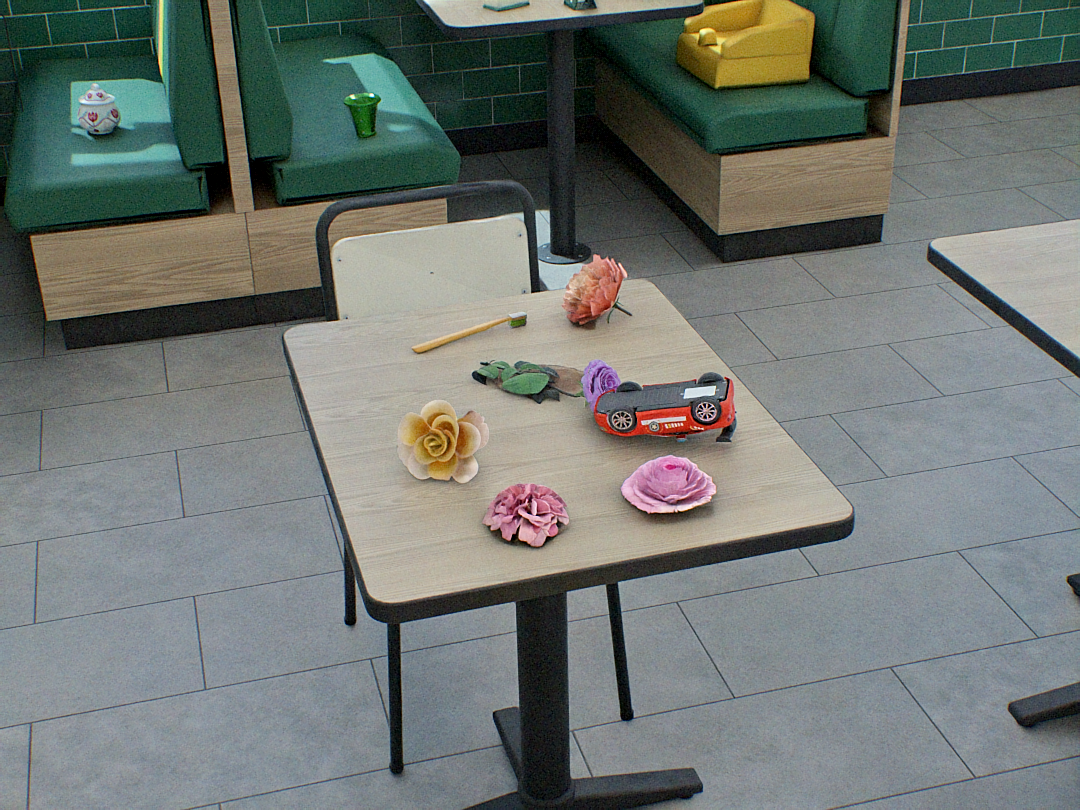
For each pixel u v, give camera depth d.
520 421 2.025
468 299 2.631
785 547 1.785
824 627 2.842
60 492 3.336
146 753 2.579
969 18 5.529
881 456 3.390
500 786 2.486
